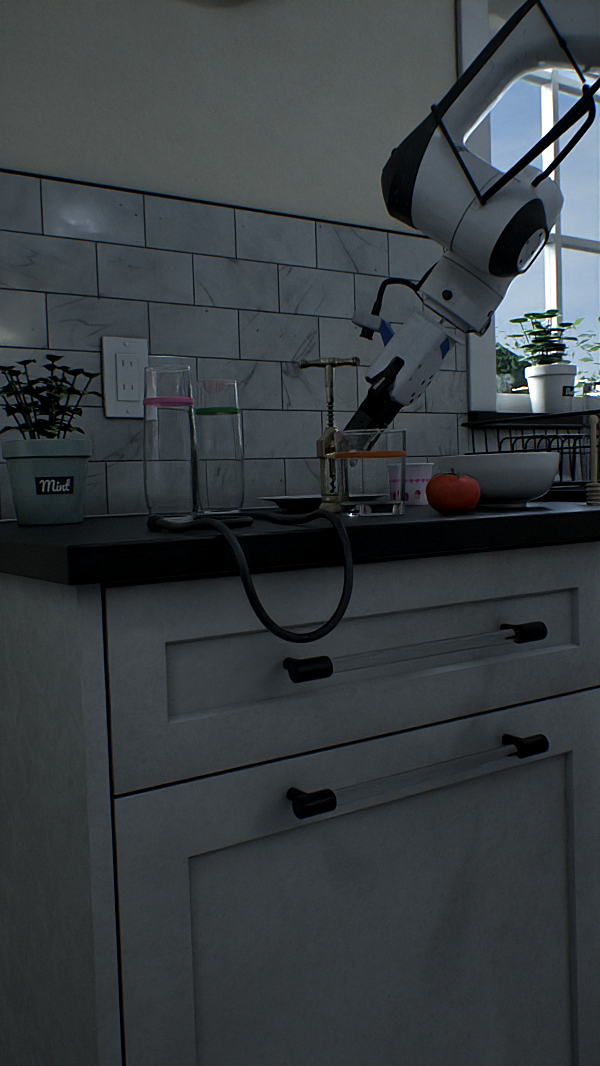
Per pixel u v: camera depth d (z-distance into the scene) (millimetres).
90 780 730
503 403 1973
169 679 773
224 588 792
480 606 970
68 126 1337
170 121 1426
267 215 1517
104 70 1366
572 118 935
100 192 1358
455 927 962
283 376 1541
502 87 991
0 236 1280
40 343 1314
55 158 1328
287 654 838
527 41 944
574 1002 1063
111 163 1375
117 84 1377
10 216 1287
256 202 1514
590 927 1071
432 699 926
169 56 1423
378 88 1648
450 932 958
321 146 1583
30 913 858
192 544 748
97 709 732
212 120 1466
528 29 942
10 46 1289
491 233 981
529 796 1019
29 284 1303
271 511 1373
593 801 1069
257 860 826
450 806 954
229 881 810
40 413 1114
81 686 725
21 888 876
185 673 781
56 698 771
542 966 1037
